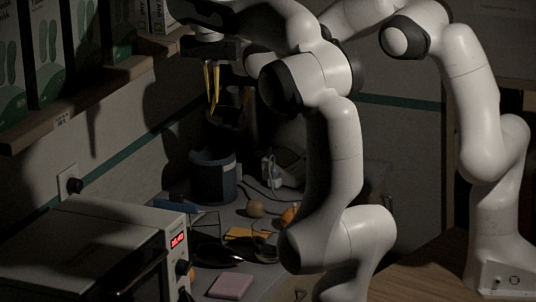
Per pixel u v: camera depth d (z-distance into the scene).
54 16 3.051
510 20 3.756
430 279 3.395
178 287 3.273
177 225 3.236
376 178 3.942
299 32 2.816
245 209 3.795
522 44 3.761
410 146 4.016
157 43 3.425
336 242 2.809
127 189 3.781
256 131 4.142
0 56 2.897
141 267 3.255
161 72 3.874
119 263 3.050
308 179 2.810
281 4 2.867
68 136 3.500
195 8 3.023
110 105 3.658
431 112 3.951
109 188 3.699
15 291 3.012
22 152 3.333
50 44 3.049
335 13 3.341
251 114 4.112
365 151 4.090
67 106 3.052
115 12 3.264
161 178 3.939
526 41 3.754
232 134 4.139
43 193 3.430
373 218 2.856
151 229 3.191
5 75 2.919
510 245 3.286
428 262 3.477
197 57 3.268
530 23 3.732
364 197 3.873
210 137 4.173
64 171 3.487
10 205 3.314
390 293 3.342
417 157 4.017
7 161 3.284
